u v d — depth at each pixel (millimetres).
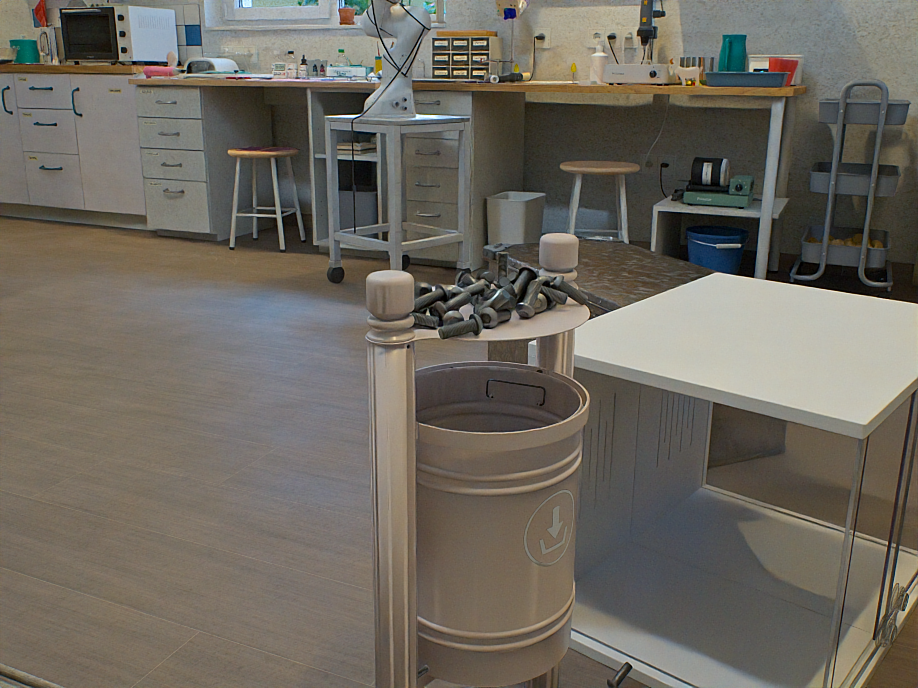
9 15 5031
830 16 3476
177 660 1268
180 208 4307
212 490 1779
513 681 949
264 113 4540
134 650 1289
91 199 4624
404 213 3670
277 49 4534
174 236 4443
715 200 3354
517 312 897
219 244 4256
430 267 3796
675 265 2209
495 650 930
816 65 3541
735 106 3704
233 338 2779
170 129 4209
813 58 3539
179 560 1525
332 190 3384
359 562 1523
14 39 5078
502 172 3902
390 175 3130
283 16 4609
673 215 3698
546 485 896
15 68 4585
